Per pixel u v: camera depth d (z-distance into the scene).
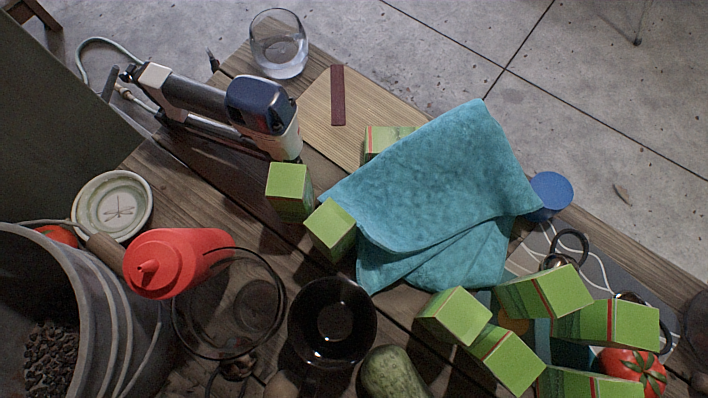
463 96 1.523
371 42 1.614
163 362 0.380
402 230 0.427
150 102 1.516
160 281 0.273
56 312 0.416
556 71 1.562
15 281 0.364
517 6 1.678
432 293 0.434
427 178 0.425
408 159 0.425
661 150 1.440
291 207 0.391
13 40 0.352
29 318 0.402
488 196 0.430
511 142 1.453
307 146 0.498
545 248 0.447
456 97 1.521
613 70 1.563
